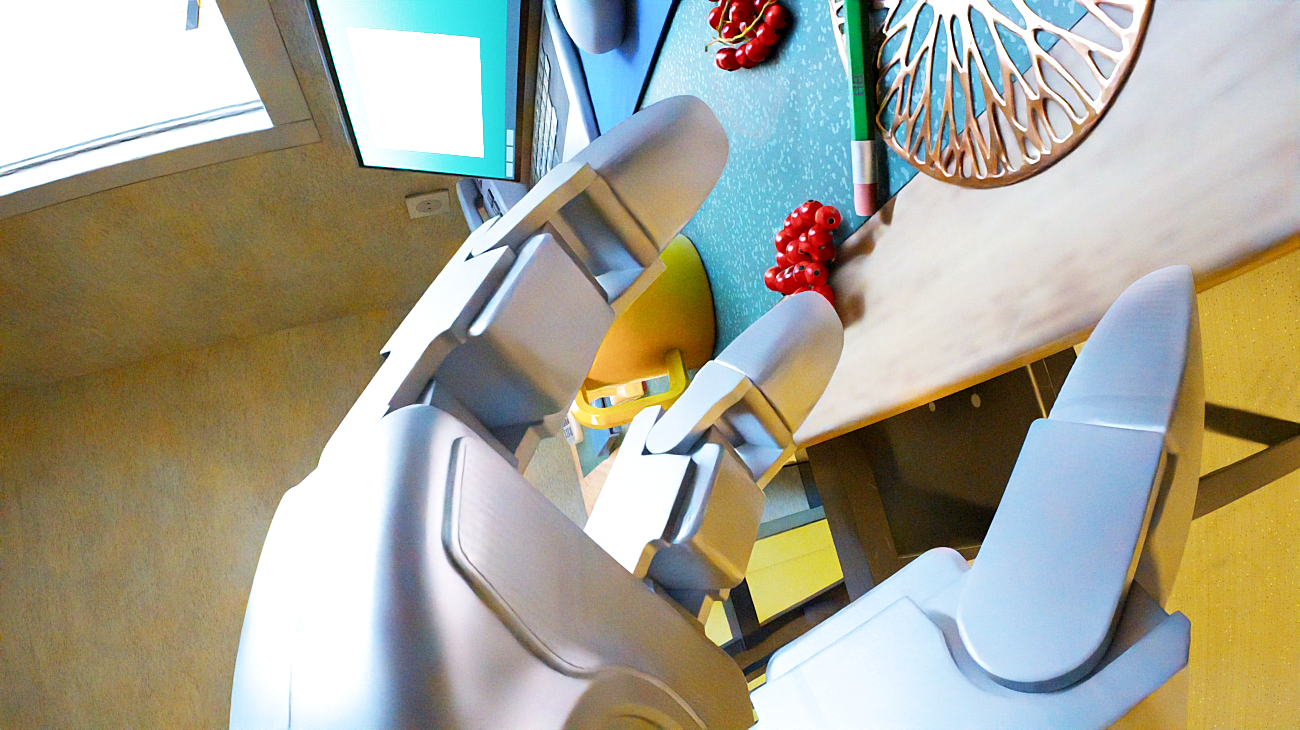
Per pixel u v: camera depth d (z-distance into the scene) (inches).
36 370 55.34
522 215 4.74
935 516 27.35
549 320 4.30
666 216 5.12
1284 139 3.46
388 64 25.25
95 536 56.55
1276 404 26.26
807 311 6.31
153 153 34.62
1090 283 5.43
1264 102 3.53
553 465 68.60
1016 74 5.62
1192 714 32.12
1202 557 31.36
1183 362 2.38
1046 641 1.99
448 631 2.48
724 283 13.71
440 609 2.53
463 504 2.97
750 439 6.55
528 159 31.67
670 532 5.19
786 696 2.42
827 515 19.63
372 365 67.38
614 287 5.28
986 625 2.16
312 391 65.39
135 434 60.12
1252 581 28.23
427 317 4.39
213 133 35.69
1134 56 4.43
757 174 11.30
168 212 40.59
